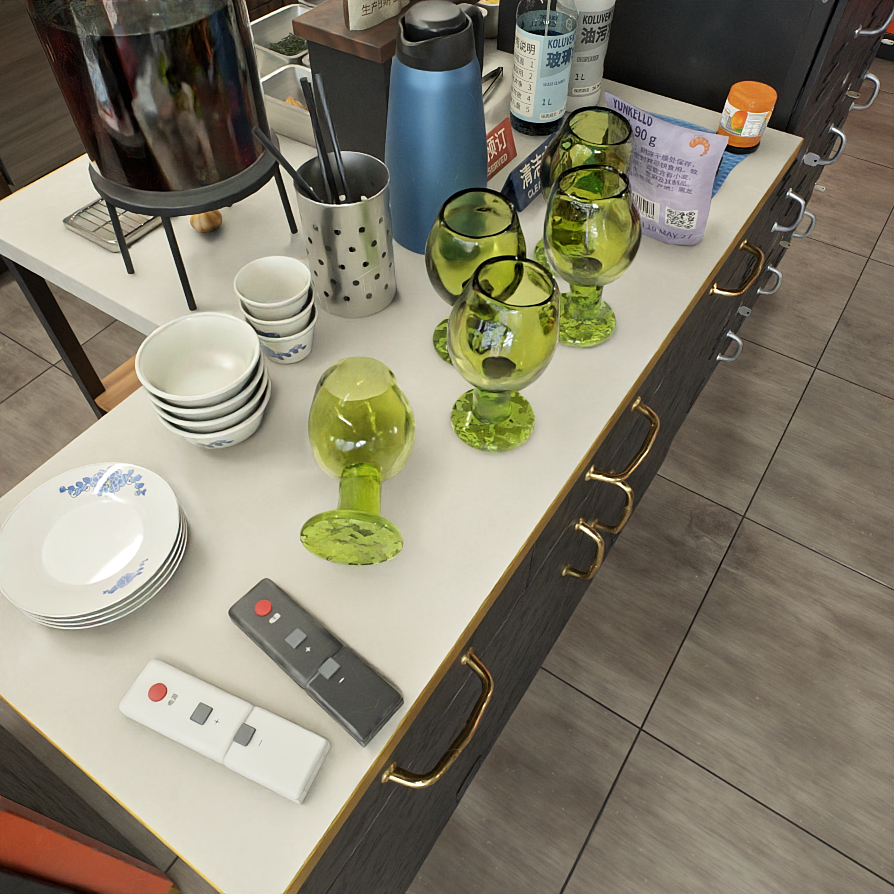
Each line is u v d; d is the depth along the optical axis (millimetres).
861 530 1715
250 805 518
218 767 533
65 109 2112
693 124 1106
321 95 738
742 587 1620
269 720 536
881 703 1464
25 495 679
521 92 1033
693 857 1292
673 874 1276
